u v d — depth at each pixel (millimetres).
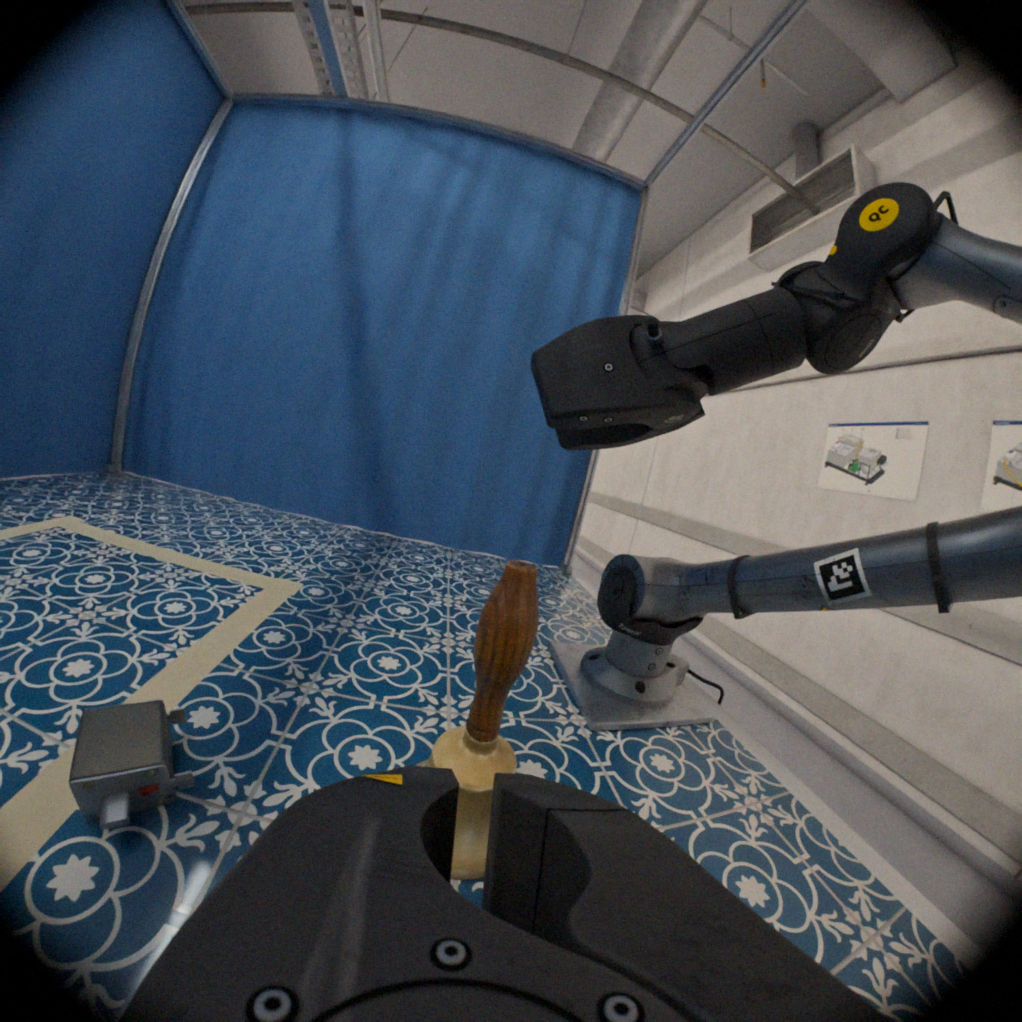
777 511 1967
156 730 112
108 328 452
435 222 626
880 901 87
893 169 1031
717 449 2652
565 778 198
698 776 208
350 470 680
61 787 74
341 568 470
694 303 3171
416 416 693
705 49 1234
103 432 510
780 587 191
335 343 639
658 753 233
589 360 227
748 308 193
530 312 689
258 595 324
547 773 201
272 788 135
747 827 158
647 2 830
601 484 4777
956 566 98
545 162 634
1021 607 604
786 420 1978
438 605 440
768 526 2021
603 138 1801
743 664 1946
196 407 595
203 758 132
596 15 1208
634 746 239
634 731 259
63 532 264
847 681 1253
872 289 139
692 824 163
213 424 617
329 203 576
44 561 204
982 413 814
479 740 142
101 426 501
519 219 655
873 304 143
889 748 931
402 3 1217
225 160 496
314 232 582
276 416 638
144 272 491
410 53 1653
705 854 140
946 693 796
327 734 187
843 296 150
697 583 257
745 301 197
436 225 628
